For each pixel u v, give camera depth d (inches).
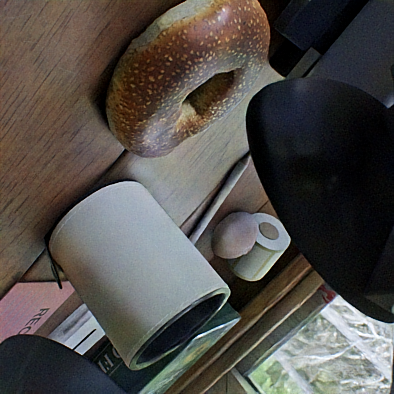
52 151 9.94
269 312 27.46
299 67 12.09
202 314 13.14
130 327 10.72
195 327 13.20
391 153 2.29
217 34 8.78
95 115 9.97
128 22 8.64
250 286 30.02
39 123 9.09
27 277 13.24
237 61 9.69
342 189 2.15
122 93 9.05
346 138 2.24
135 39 8.86
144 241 11.31
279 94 2.50
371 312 2.31
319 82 2.58
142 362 12.12
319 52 12.50
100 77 9.23
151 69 8.67
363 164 2.19
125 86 8.92
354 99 2.47
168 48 8.55
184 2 8.92
